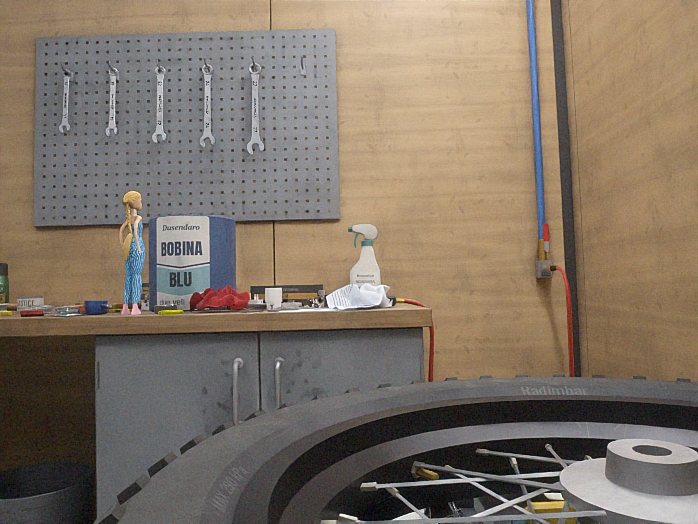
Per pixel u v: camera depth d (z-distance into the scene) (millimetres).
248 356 1168
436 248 1863
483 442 497
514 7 1916
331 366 1168
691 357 1245
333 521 343
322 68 1879
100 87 1868
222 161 1873
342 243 1861
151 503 263
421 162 1880
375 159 1879
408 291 1854
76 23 1897
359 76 1895
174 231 1360
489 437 503
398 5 1912
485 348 1845
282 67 1878
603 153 1645
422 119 1889
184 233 1359
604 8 1606
